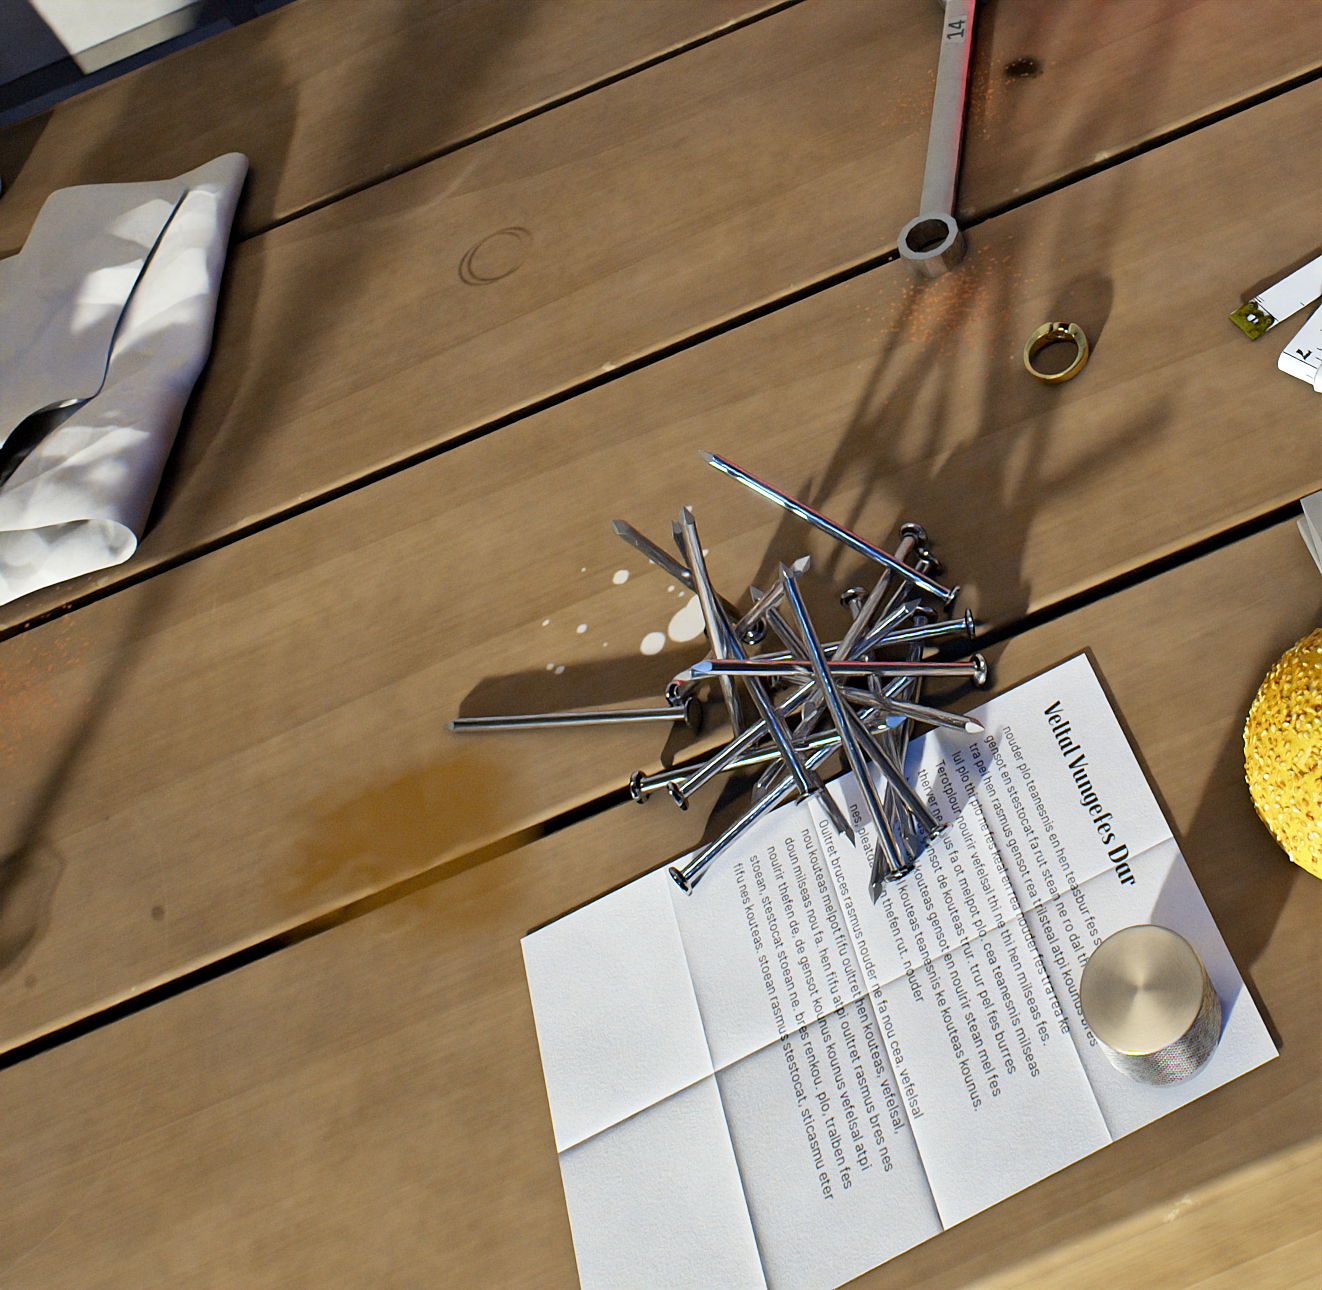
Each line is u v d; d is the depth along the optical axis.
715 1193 0.506
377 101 0.908
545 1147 0.529
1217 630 0.577
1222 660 0.569
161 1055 0.586
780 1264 0.488
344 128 0.900
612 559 0.668
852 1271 0.482
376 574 0.697
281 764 0.650
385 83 0.916
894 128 0.781
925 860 0.553
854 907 0.549
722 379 0.712
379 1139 0.546
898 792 0.557
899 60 0.810
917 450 0.660
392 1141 0.544
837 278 0.736
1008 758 0.567
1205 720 0.557
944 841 0.555
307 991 0.586
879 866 0.551
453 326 0.779
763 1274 0.488
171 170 0.920
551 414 0.727
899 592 0.613
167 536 0.744
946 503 0.641
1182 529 0.605
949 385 0.676
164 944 0.614
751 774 0.591
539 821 0.606
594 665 0.638
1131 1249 0.476
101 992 0.608
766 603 0.574
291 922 0.607
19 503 0.742
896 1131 0.502
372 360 0.780
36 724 0.697
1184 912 0.519
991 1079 0.504
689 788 0.578
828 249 0.743
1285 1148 0.472
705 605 0.572
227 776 0.653
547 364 0.746
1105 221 0.709
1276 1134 0.475
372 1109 0.553
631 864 0.582
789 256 0.747
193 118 0.946
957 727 0.547
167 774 0.662
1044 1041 0.507
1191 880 0.525
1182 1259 0.486
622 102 0.849
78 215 0.870
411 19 0.948
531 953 0.571
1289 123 0.715
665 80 0.850
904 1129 0.502
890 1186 0.493
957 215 0.736
